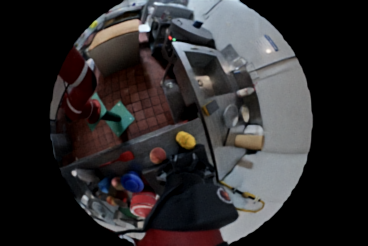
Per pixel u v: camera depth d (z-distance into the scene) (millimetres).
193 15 579
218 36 626
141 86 1223
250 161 678
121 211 205
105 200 200
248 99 714
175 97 1264
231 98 680
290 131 265
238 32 370
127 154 344
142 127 1201
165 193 71
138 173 361
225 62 737
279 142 418
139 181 292
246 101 747
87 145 744
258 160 601
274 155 456
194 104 690
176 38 515
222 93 854
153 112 1281
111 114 724
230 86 721
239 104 734
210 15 406
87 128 780
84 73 101
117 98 1060
